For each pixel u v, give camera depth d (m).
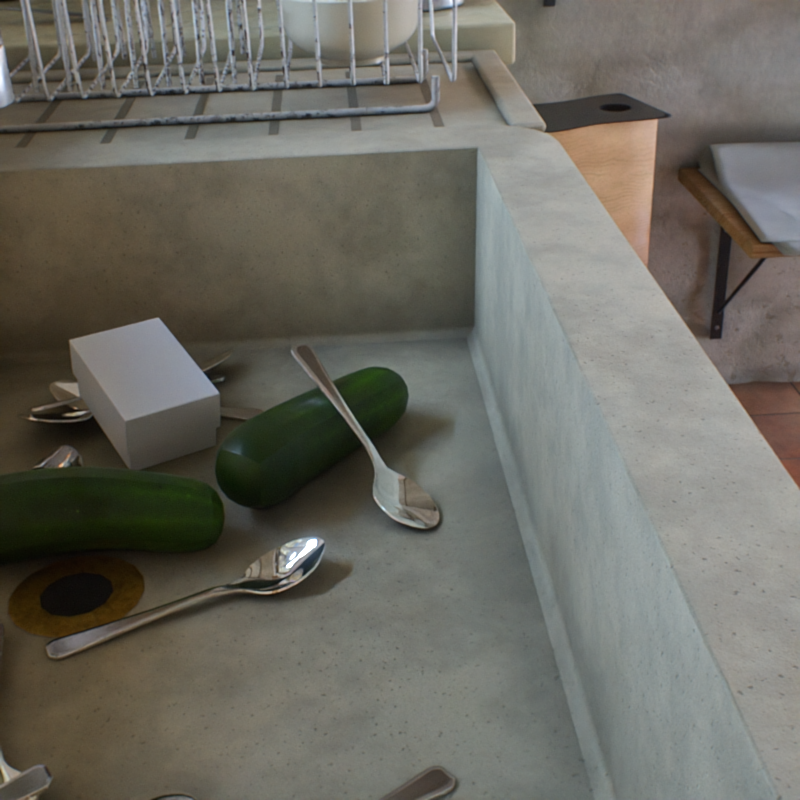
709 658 0.325
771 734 0.296
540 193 0.687
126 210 0.783
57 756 0.483
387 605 0.564
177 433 0.683
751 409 2.223
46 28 1.114
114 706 0.508
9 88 0.464
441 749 0.479
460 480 0.663
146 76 0.821
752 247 1.742
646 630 0.392
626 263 0.584
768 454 0.417
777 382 2.319
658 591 0.375
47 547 0.587
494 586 0.575
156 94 0.964
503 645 0.536
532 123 0.829
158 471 0.683
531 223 0.641
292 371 0.794
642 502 0.393
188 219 0.789
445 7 1.127
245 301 0.817
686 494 0.396
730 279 2.217
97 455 0.702
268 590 0.572
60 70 1.038
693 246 2.174
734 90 2.047
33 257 0.794
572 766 0.469
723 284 2.200
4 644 0.548
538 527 0.600
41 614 0.566
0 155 0.798
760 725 0.299
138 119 0.875
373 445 0.701
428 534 0.617
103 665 0.532
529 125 0.828
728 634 0.331
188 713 0.503
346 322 0.829
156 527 0.585
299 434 0.631
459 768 0.470
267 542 0.615
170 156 0.782
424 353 0.812
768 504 0.388
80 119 0.904
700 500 0.392
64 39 0.844
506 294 0.679
